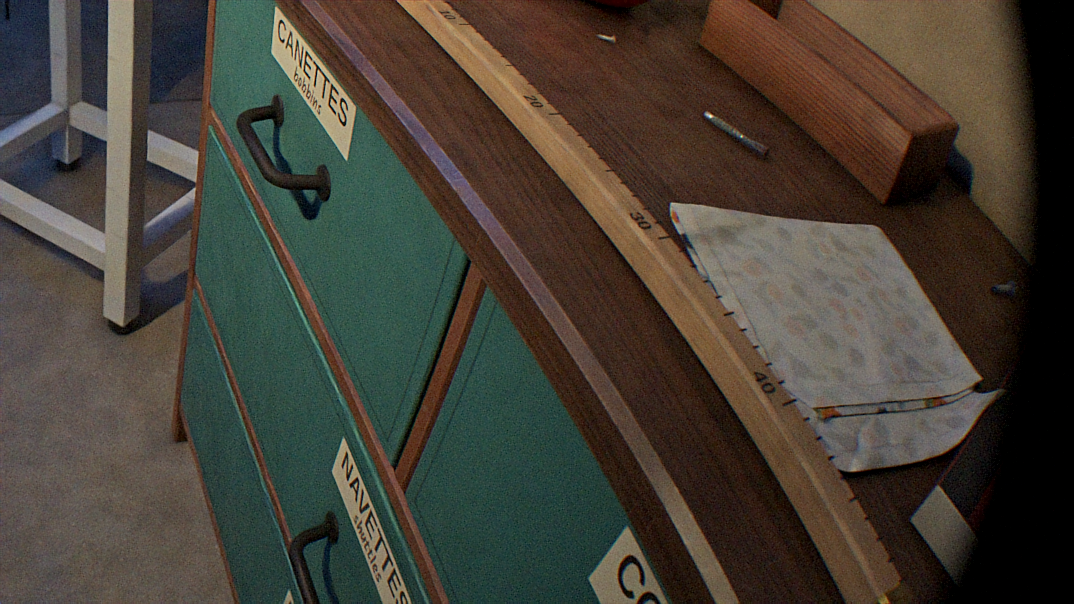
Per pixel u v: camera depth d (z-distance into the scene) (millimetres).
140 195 1218
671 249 312
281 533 745
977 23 328
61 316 1391
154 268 1472
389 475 519
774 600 193
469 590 410
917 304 273
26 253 1516
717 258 322
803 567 199
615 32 518
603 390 283
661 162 394
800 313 286
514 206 370
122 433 1200
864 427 232
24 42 2140
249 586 839
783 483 224
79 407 1241
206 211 927
